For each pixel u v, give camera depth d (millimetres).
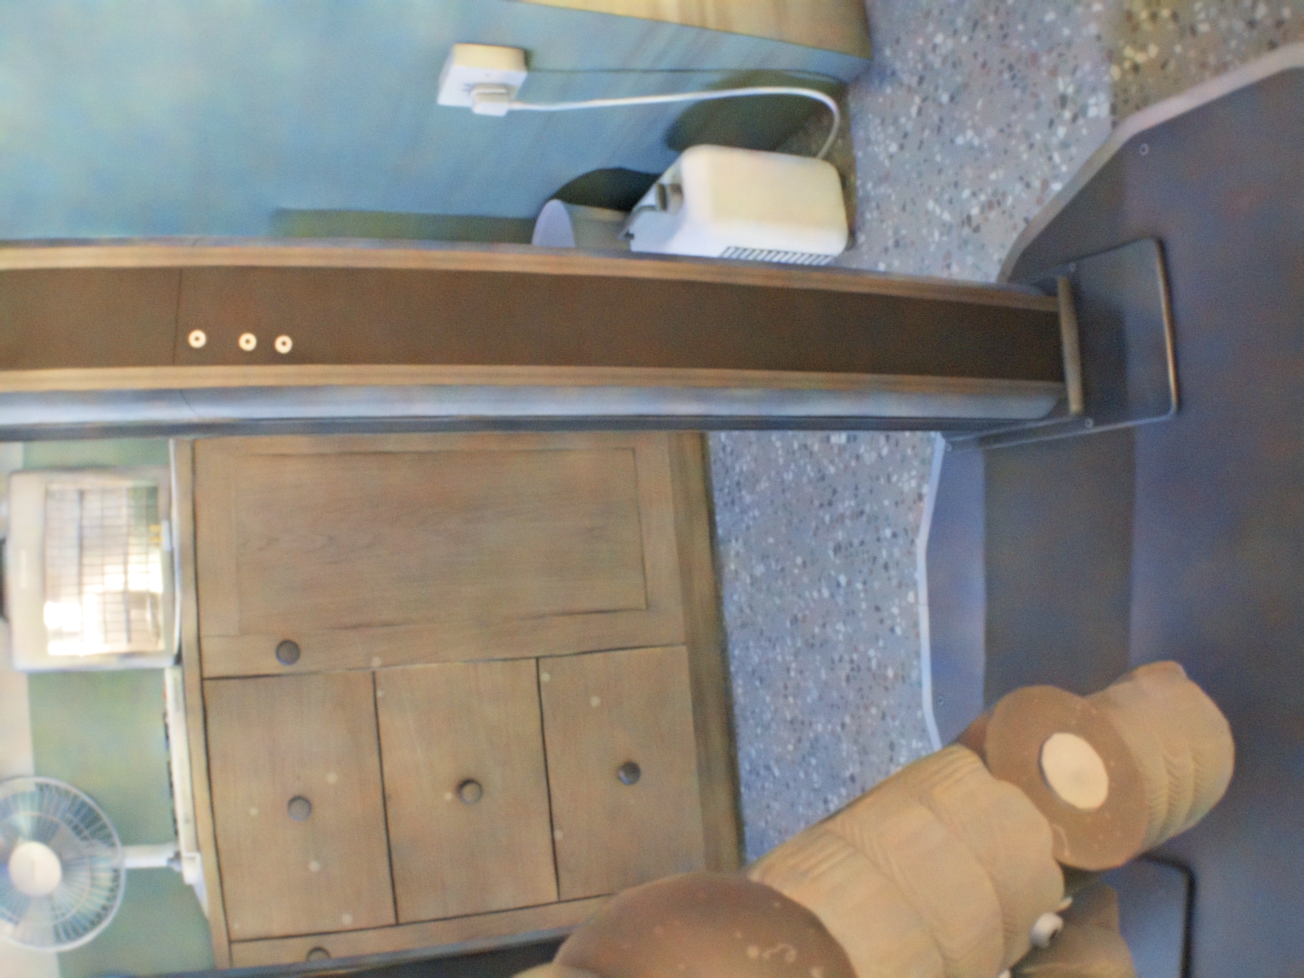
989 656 671
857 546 1264
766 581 1482
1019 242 630
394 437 1452
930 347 537
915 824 69
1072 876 72
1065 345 573
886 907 63
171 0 902
